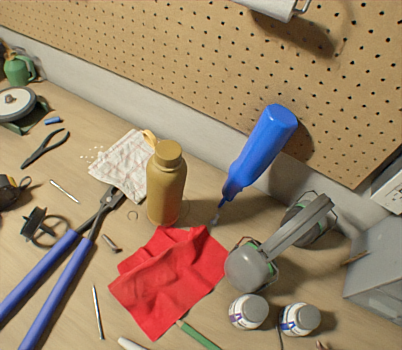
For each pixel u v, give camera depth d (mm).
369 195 488
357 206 524
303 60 356
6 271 425
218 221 574
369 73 318
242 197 623
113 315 423
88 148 632
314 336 449
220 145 606
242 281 428
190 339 420
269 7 272
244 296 442
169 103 590
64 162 595
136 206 562
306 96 393
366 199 498
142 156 640
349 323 471
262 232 575
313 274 530
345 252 574
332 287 517
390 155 407
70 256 470
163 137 688
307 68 361
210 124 575
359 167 429
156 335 412
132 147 652
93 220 514
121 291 430
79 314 411
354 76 332
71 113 695
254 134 434
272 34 351
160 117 638
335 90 386
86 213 530
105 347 387
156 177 400
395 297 415
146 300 437
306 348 433
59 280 420
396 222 450
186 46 434
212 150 631
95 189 568
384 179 411
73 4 474
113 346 391
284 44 353
